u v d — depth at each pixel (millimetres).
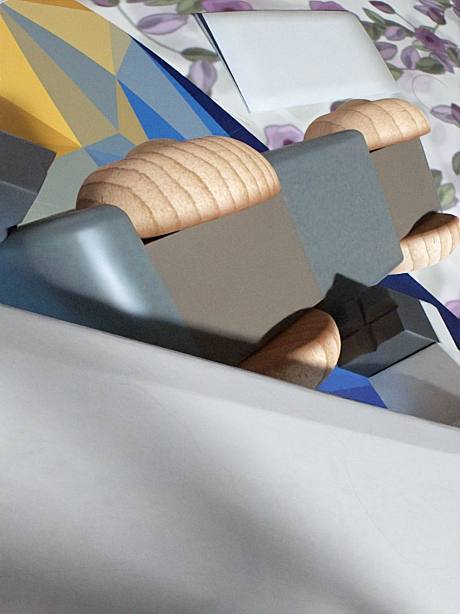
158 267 79
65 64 469
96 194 81
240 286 92
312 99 566
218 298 88
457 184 640
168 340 79
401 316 102
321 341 93
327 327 97
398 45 633
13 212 71
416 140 159
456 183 639
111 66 486
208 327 86
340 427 54
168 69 507
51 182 456
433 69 650
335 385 545
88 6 483
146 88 497
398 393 108
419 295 597
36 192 69
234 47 532
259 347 95
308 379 93
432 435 63
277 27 552
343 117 138
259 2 561
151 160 79
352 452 52
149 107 496
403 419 63
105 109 480
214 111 522
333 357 96
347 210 123
